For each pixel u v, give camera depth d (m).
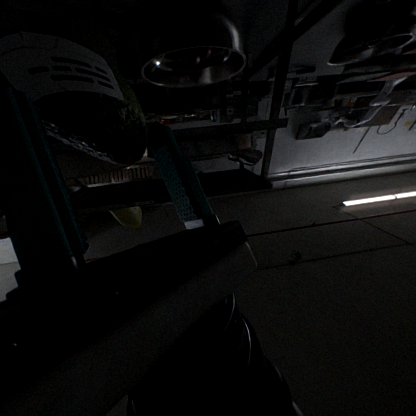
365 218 2.445
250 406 0.053
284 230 2.354
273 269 1.933
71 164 0.478
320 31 0.458
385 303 1.467
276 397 0.060
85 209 0.671
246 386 0.055
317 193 3.824
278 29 0.480
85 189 0.949
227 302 0.070
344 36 0.501
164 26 0.352
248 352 0.064
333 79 2.548
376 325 1.321
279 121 0.520
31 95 0.064
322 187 4.134
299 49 0.557
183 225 3.072
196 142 0.449
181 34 0.355
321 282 1.718
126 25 0.396
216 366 0.050
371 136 3.451
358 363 1.128
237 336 0.061
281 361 1.176
